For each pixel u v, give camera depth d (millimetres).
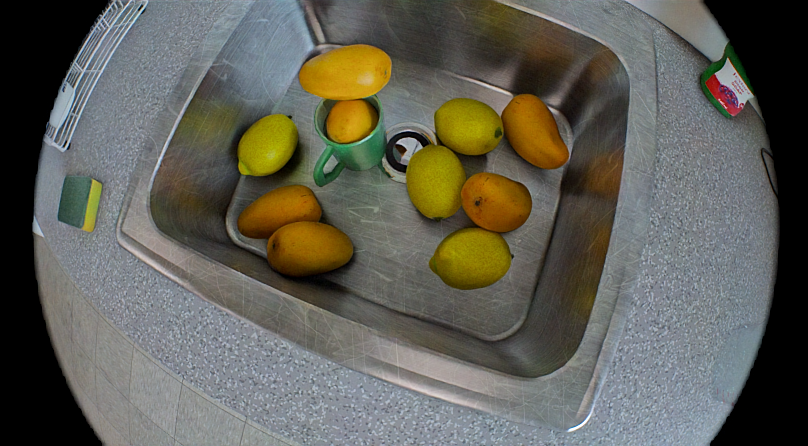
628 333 298
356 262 492
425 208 448
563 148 447
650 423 277
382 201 505
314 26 511
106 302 323
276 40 471
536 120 447
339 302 385
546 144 450
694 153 327
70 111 387
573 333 323
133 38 398
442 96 530
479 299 477
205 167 433
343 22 495
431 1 405
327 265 424
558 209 489
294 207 441
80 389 1156
